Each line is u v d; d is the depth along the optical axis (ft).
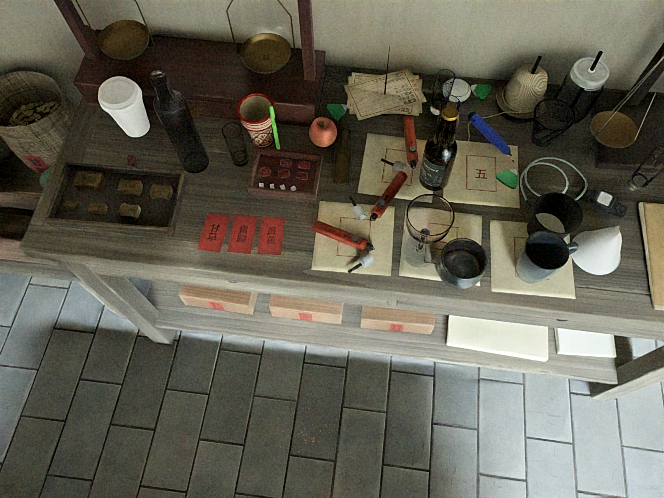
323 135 3.928
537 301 3.531
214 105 4.056
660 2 3.594
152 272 4.070
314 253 3.696
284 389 5.962
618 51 3.982
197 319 5.631
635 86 3.654
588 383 5.959
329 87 4.326
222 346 6.178
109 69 4.101
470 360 5.416
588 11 3.714
